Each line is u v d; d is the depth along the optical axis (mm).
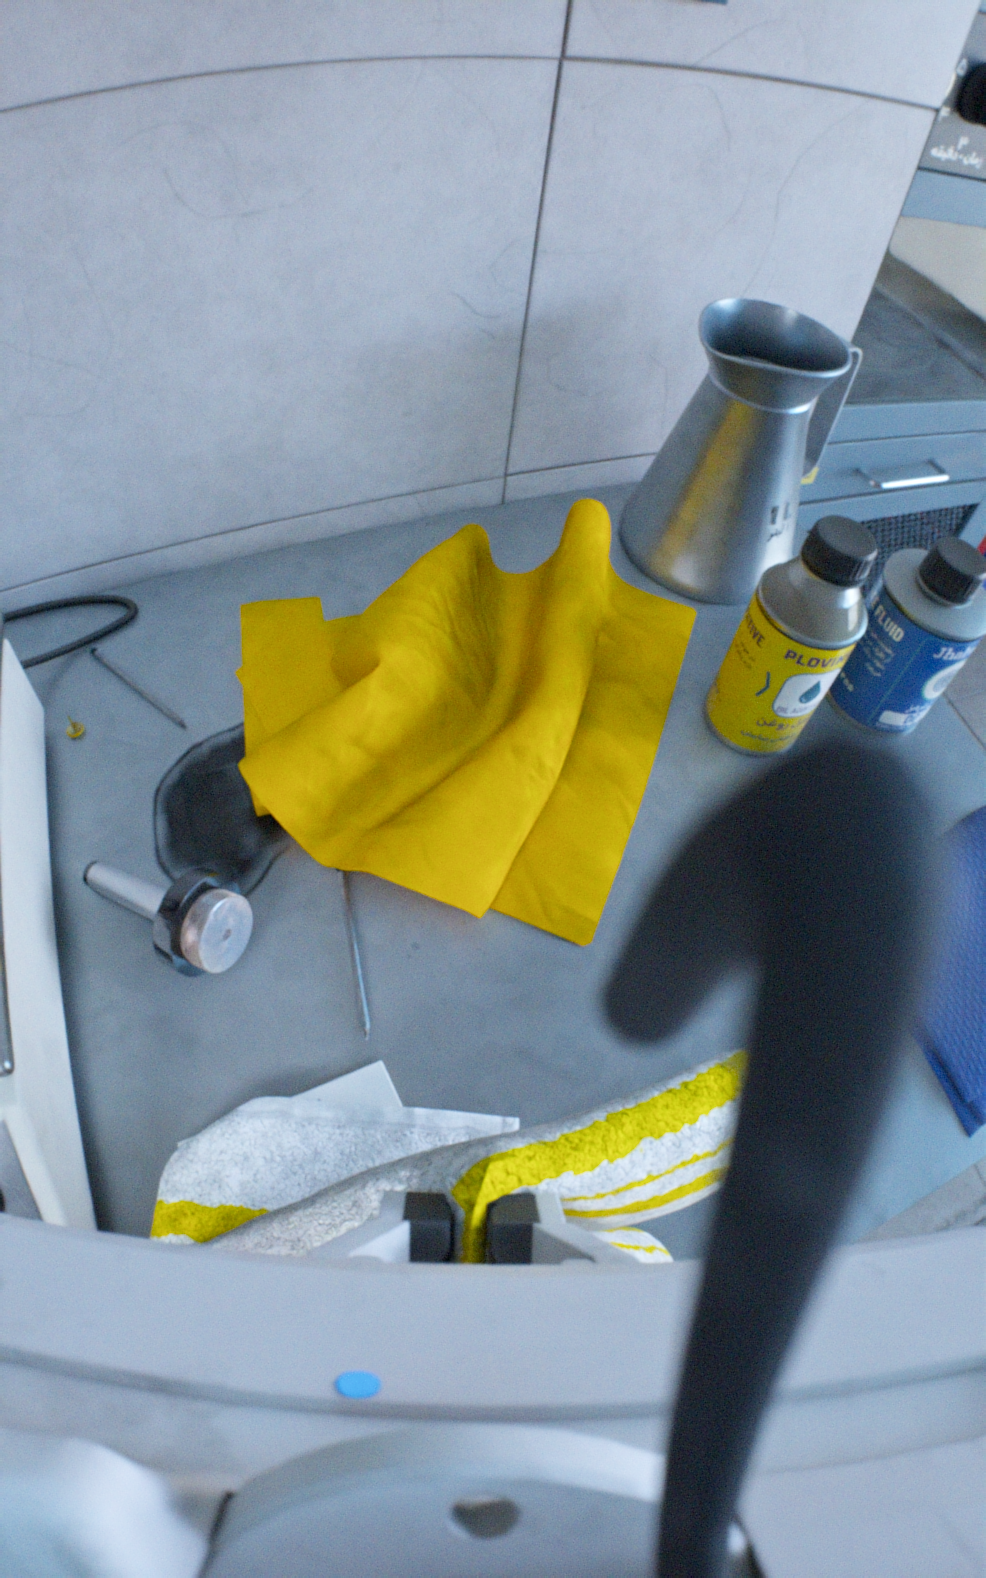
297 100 325
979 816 466
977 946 422
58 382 399
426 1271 118
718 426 480
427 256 424
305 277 409
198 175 339
